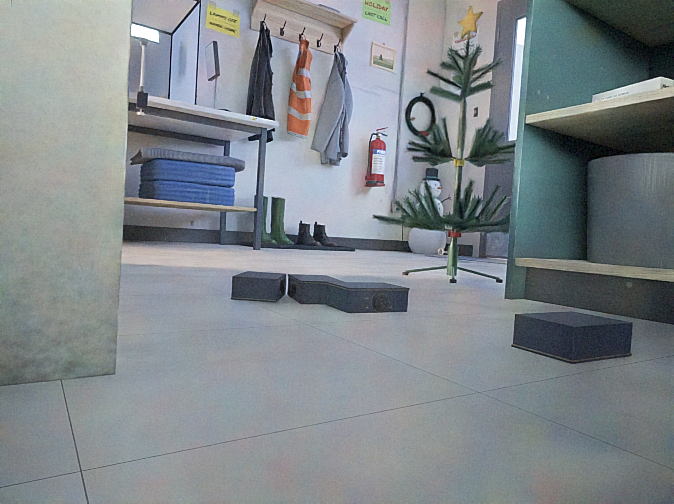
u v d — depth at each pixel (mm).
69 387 364
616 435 337
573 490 257
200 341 531
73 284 379
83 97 375
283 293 939
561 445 313
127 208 3068
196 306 756
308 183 3782
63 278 375
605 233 1031
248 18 3430
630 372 514
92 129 380
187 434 295
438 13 4422
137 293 855
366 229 4124
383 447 293
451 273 1518
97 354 392
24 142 356
